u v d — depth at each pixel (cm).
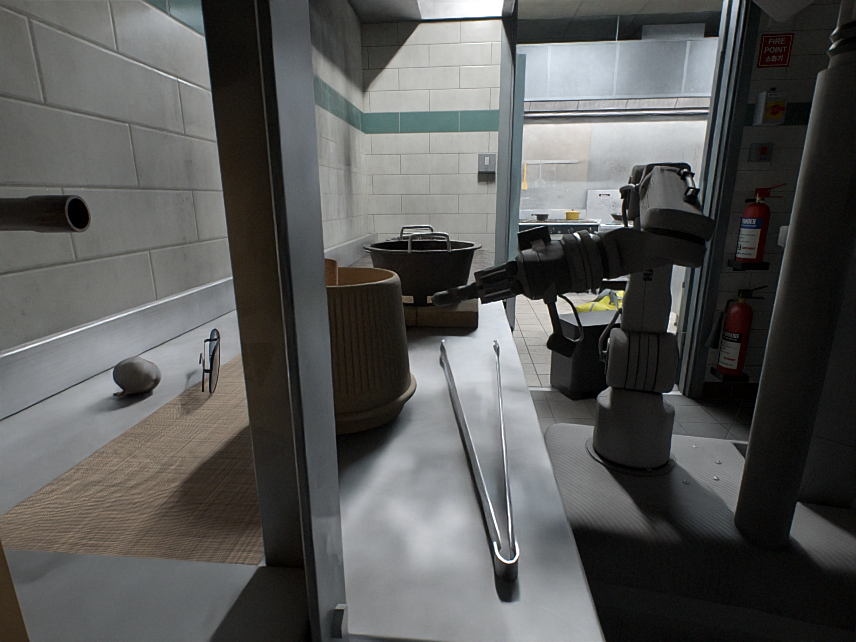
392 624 26.1
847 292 52.5
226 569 19.7
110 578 19.2
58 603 18.1
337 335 43.9
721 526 54.2
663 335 63.1
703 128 539.2
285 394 18.0
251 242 16.6
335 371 44.3
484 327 85.5
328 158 176.9
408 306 88.4
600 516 56.4
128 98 73.4
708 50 431.7
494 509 35.6
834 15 206.2
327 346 17.3
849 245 43.0
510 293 45.0
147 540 32.4
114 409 53.1
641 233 43.3
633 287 62.8
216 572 19.5
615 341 63.8
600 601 56.7
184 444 45.1
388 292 46.4
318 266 16.1
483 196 239.5
